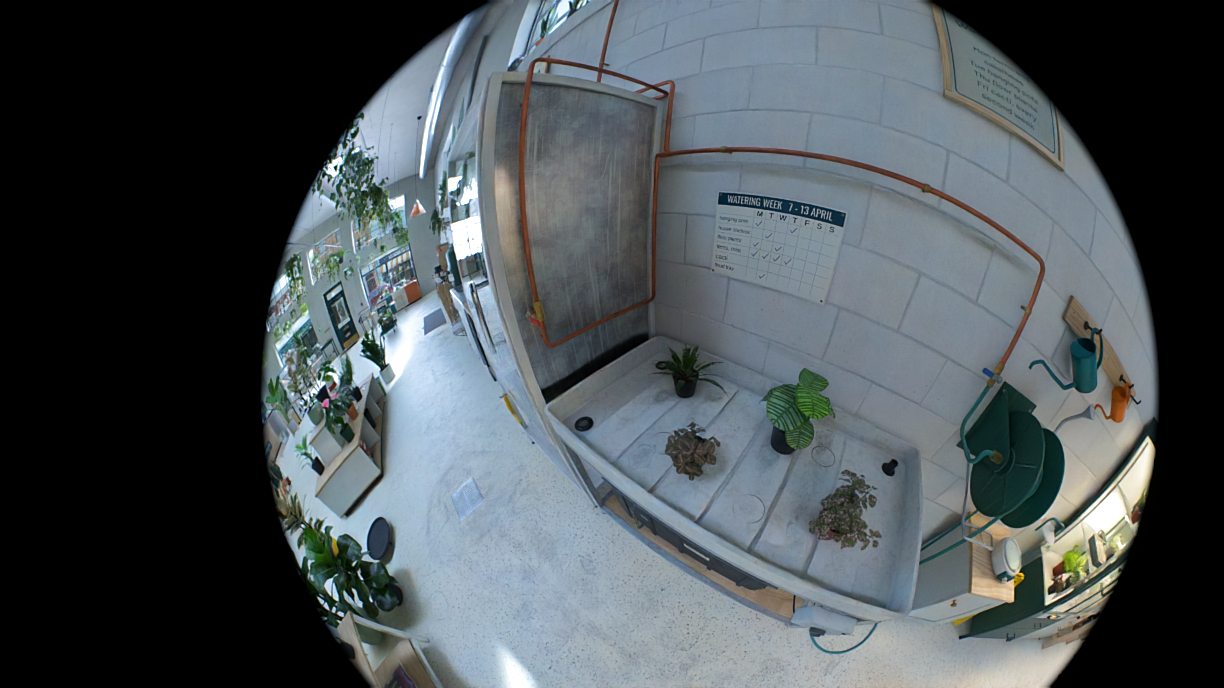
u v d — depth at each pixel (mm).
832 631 442
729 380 1091
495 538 999
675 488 688
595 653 684
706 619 912
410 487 965
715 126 533
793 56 253
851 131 371
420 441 1299
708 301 959
